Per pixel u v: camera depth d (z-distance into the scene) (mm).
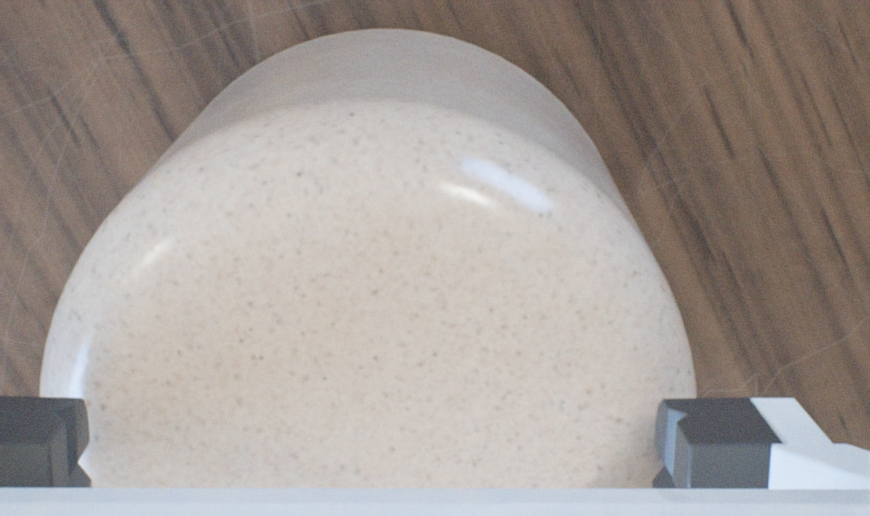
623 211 171
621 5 228
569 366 160
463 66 201
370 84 173
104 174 237
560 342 160
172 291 158
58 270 242
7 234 240
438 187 156
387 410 162
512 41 230
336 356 160
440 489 108
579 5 229
